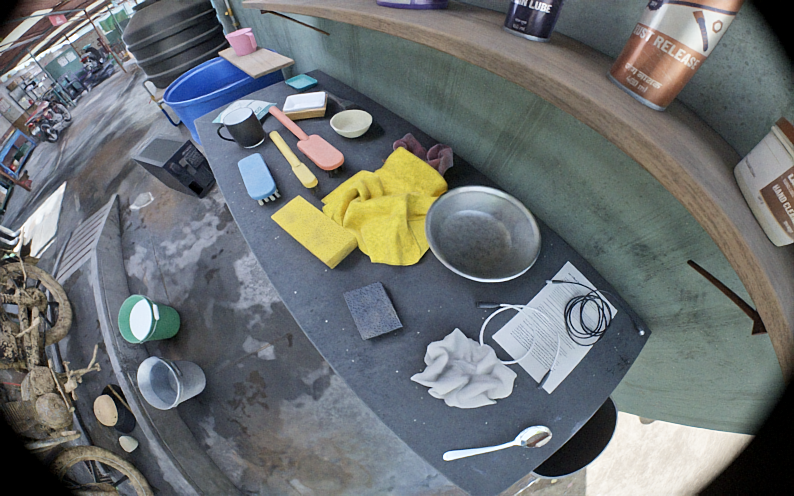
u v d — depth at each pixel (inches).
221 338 41.72
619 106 4.62
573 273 16.15
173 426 27.32
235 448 29.25
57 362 23.95
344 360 13.65
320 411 35.24
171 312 41.33
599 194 12.95
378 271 16.70
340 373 13.21
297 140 23.64
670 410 11.80
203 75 37.79
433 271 16.64
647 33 3.39
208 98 28.32
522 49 6.13
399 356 13.78
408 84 20.91
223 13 52.75
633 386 16.96
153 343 39.47
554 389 11.91
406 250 17.11
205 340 41.21
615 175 11.27
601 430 16.50
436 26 7.05
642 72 4.31
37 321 17.85
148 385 28.58
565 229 17.17
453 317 14.99
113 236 50.31
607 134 4.92
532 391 12.04
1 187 61.85
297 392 37.03
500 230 18.05
